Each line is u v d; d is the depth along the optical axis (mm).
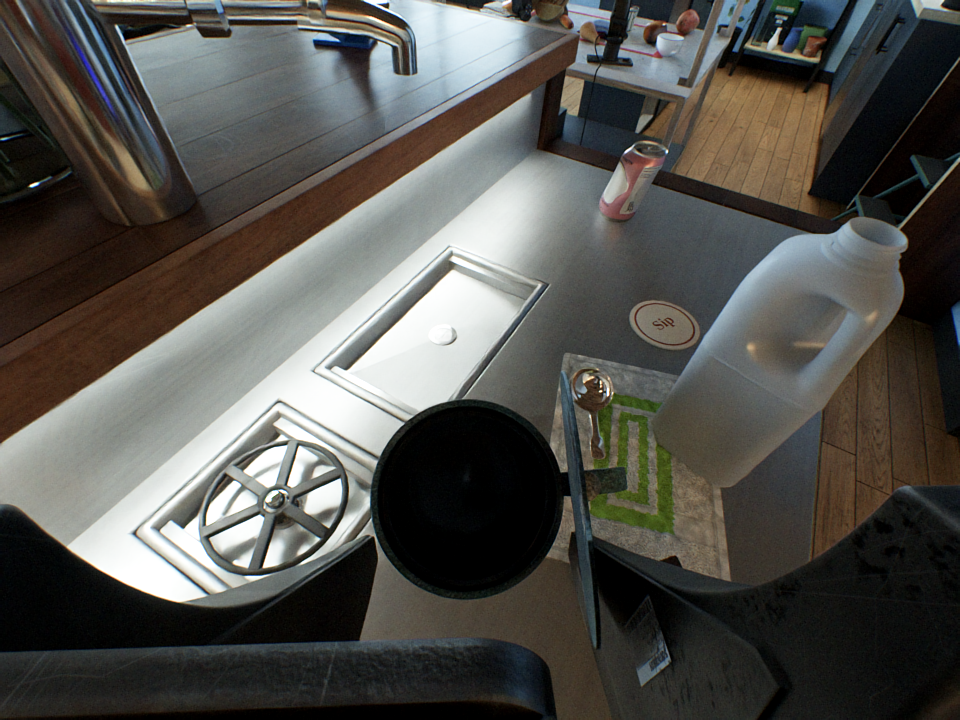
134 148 335
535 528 141
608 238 728
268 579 86
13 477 322
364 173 477
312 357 530
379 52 689
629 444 475
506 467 179
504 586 132
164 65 602
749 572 401
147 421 398
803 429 506
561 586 384
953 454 1581
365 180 483
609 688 107
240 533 420
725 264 701
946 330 1903
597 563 112
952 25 2046
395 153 508
